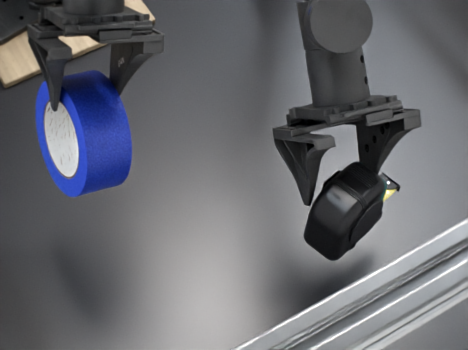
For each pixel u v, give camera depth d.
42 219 1.199
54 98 0.989
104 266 1.171
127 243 1.188
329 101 1.012
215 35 1.358
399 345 1.137
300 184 1.078
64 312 1.138
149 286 1.161
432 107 1.314
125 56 0.979
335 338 0.341
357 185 1.047
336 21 0.933
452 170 1.264
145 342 1.124
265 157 1.260
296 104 1.305
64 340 1.120
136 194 1.223
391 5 1.403
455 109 1.314
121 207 1.213
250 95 1.309
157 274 1.169
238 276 1.173
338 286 1.172
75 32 0.910
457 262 0.363
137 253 1.182
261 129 1.282
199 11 1.379
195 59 1.335
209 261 1.181
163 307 1.148
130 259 1.177
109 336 1.126
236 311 1.150
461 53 1.364
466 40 1.377
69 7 0.933
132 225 1.201
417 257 0.358
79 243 1.185
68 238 1.188
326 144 0.980
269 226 1.209
